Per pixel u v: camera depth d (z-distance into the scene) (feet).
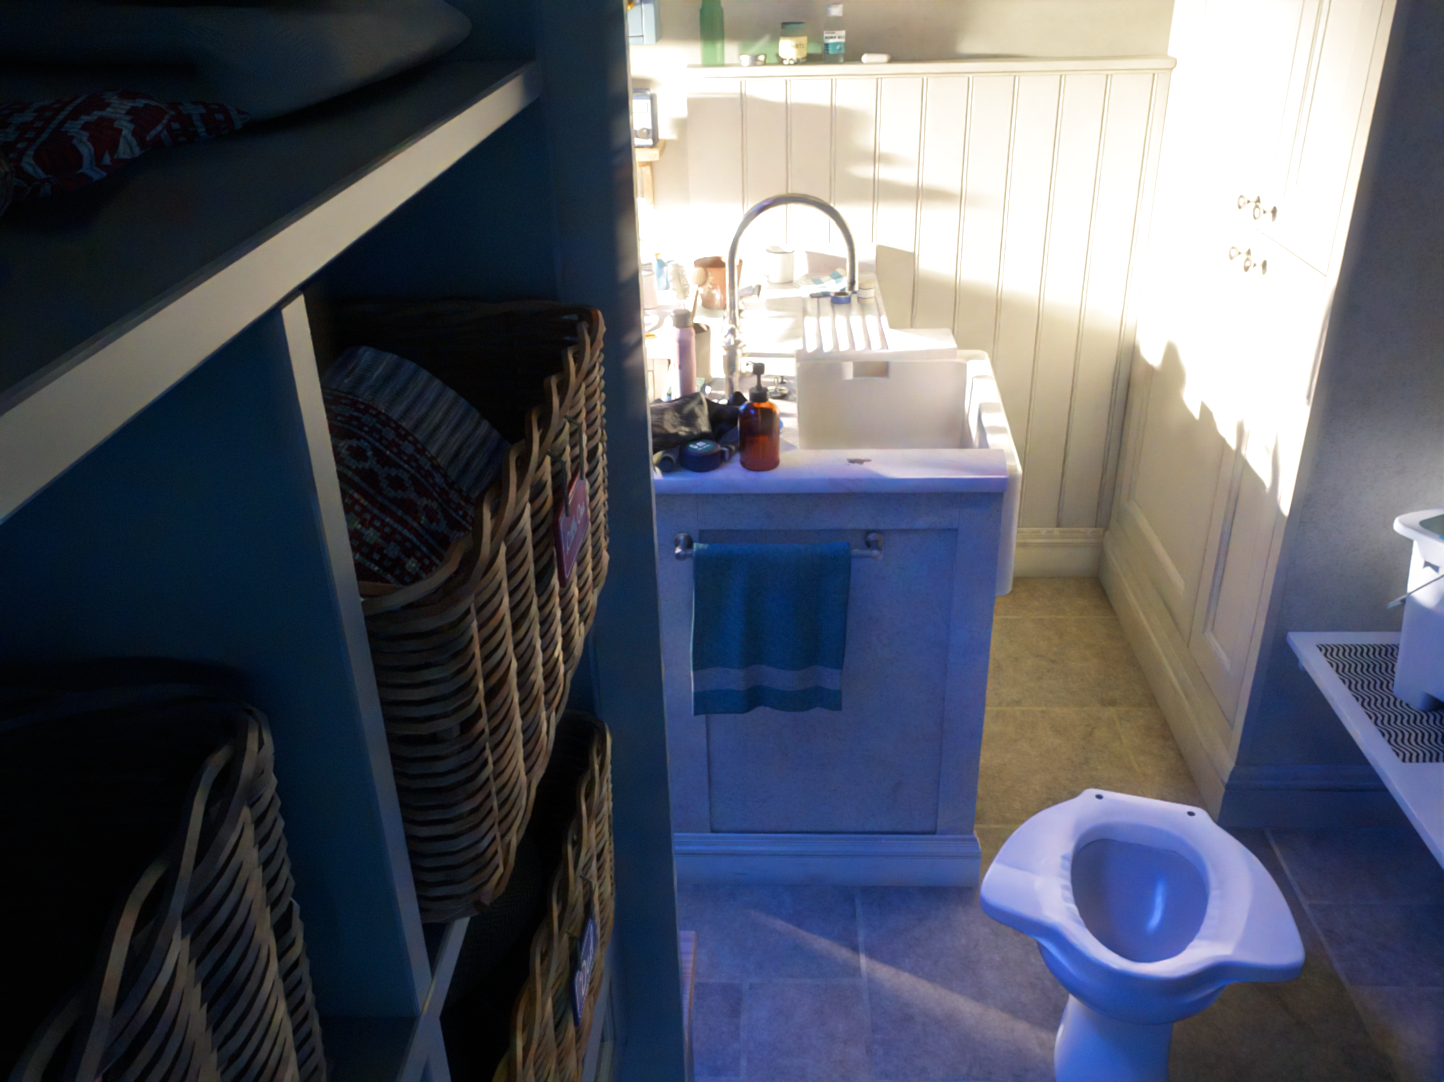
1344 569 7.819
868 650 7.517
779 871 8.269
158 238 0.931
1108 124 10.102
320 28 1.375
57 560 1.088
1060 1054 6.816
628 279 2.246
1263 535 8.040
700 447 7.023
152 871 0.886
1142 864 7.075
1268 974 6.049
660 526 7.142
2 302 0.783
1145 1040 6.450
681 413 7.060
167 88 1.357
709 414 7.329
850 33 10.033
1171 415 10.065
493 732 1.447
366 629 1.252
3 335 0.721
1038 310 10.864
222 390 1.006
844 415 9.176
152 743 1.087
